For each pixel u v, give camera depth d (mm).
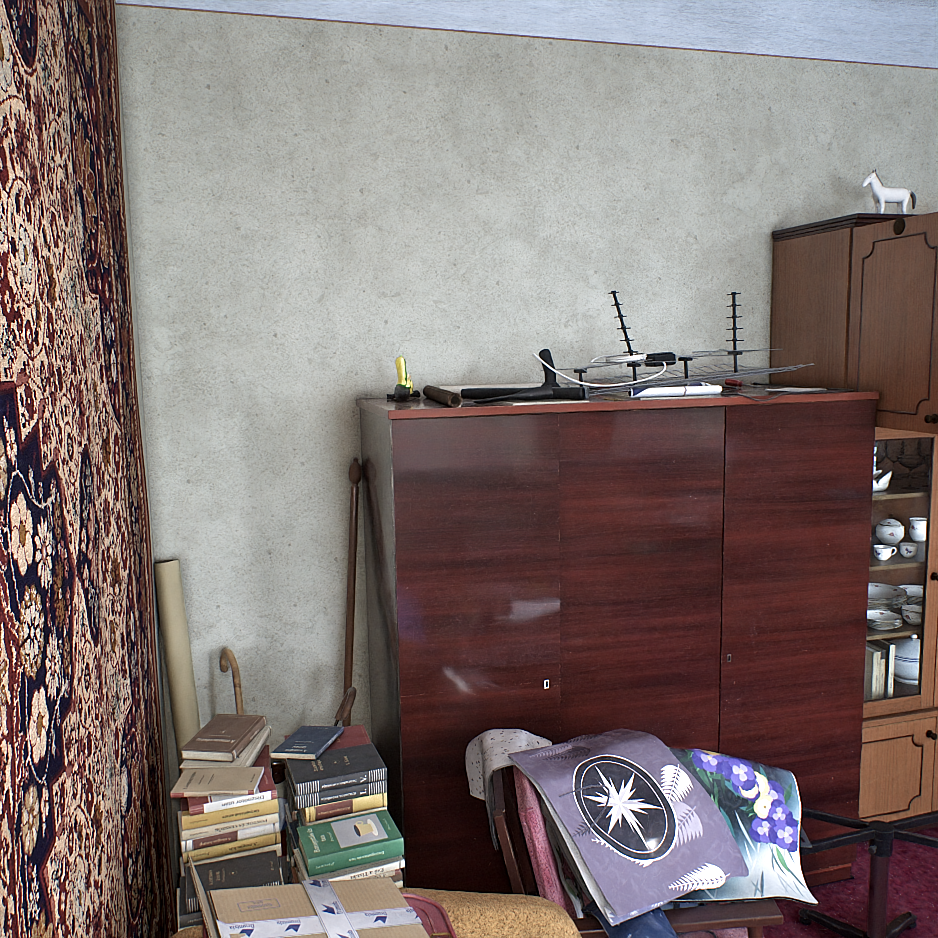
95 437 1632
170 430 2811
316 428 2936
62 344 1310
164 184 2716
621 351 3199
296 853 1891
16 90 1090
